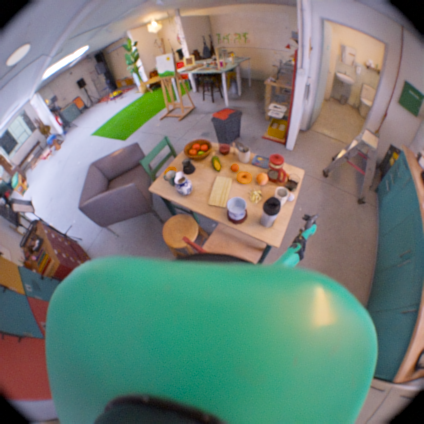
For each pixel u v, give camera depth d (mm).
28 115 3618
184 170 1249
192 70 2811
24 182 3455
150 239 1885
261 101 3193
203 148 1333
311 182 1946
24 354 175
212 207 1097
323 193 1839
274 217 853
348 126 2489
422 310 295
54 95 4256
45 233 1189
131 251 1840
